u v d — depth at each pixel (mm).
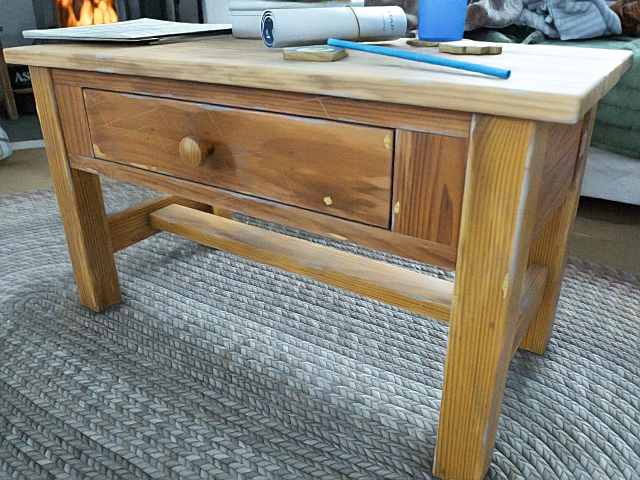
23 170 1909
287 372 872
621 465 686
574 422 760
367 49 613
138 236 1088
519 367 873
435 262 569
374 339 953
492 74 494
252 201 690
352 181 590
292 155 624
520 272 544
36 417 775
